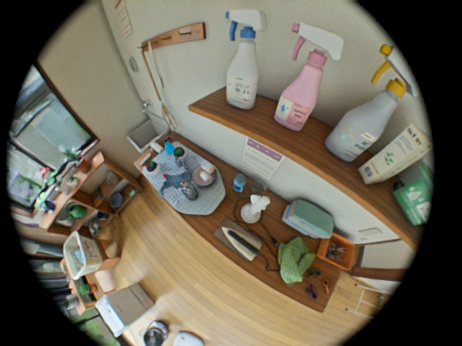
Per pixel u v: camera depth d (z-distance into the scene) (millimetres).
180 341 516
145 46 432
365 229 349
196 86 504
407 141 68
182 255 1109
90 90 633
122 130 1114
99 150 965
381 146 175
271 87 313
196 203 676
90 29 326
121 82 830
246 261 519
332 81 189
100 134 915
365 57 100
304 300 358
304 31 104
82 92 582
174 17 262
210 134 740
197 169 786
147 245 1149
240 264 513
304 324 559
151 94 856
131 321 419
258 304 789
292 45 190
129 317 441
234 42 264
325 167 189
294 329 549
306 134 241
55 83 351
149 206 1425
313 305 328
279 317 671
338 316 491
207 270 1023
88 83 586
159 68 548
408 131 64
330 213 486
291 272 424
